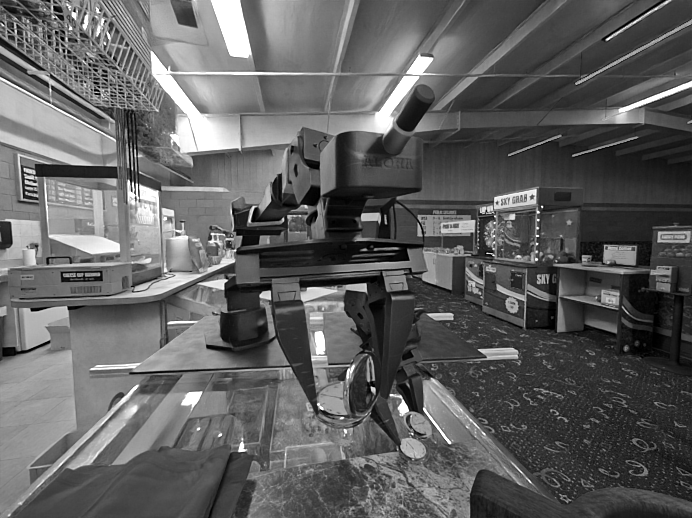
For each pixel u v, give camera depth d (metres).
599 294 2.994
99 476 0.315
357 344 0.671
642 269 2.708
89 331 1.478
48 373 2.390
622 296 2.625
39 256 3.602
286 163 0.266
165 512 0.270
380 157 0.117
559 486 1.286
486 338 3.133
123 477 0.290
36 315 2.906
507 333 3.288
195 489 0.282
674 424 1.700
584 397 1.987
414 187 0.123
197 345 0.672
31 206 3.511
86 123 4.089
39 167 1.264
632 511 0.133
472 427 0.423
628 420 1.739
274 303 0.167
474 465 0.345
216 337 0.702
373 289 0.217
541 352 2.751
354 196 0.153
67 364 2.558
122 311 1.499
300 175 0.211
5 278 2.652
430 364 2.511
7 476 1.360
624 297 2.629
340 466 0.345
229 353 0.624
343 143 0.115
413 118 0.100
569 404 1.907
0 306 2.661
